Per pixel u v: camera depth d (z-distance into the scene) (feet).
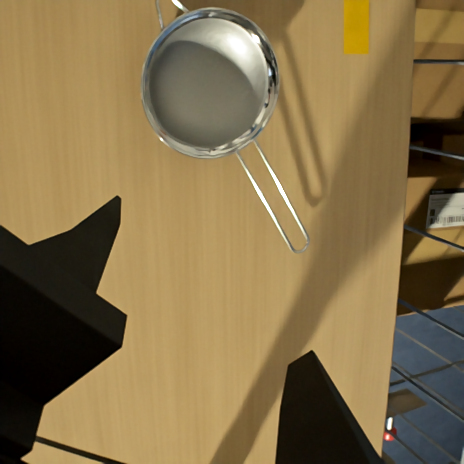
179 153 1.048
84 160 0.981
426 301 2.855
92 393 1.099
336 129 1.170
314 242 1.219
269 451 1.322
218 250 1.131
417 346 5.477
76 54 0.930
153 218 1.059
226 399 1.232
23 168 0.942
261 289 1.195
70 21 0.912
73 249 0.344
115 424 1.137
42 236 0.984
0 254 0.210
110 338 0.230
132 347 1.109
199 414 1.213
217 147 1.021
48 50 0.910
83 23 0.921
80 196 0.994
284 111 1.112
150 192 1.044
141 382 1.136
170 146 0.970
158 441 1.189
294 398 0.563
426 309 2.870
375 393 1.415
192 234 1.100
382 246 1.298
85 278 0.329
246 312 1.194
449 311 5.539
